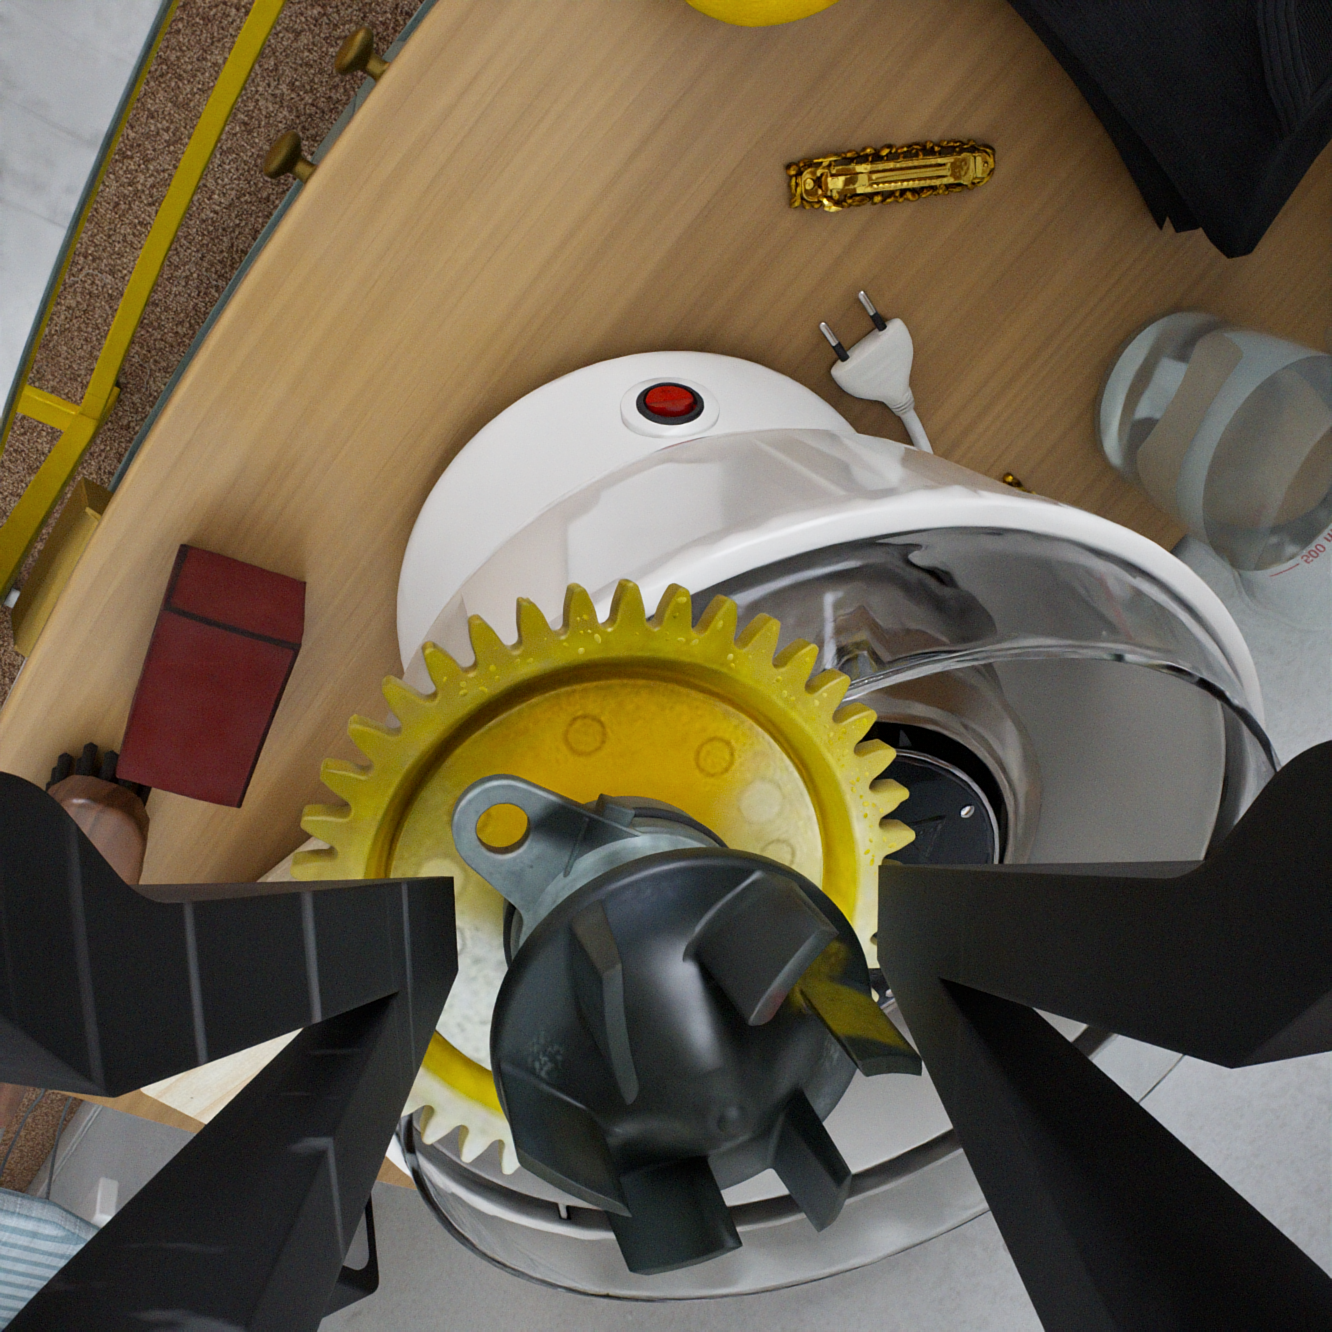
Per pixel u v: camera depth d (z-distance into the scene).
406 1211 0.784
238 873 0.462
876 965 0.131
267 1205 0.067
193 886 0.072
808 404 0.387
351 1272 0.472
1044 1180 0.068
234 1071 0.409
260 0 0.803
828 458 0.241
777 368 0.402
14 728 0.392
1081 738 0.354
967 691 0.274
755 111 0.345
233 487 0.368
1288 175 0.359
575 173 0.342
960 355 0.419
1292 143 0.351
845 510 0.197
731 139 0.348
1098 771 0.349
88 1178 1.482
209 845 0.449
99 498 0.453
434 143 0.324
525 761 0.116
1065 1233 0.064
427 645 0.109
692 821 0.114
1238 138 0.340
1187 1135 0.392
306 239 0.329
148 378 1.075
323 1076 0.079
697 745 0.122
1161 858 0.328
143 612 0.383
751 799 0.125
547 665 0.111
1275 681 0.452
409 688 0.109
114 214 0.973
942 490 0.207
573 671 0.117
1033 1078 0.078
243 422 0.356
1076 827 0.362
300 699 0.423
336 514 0.385
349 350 0.354
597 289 0.366
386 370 0.361
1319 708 0.429
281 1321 0.062
